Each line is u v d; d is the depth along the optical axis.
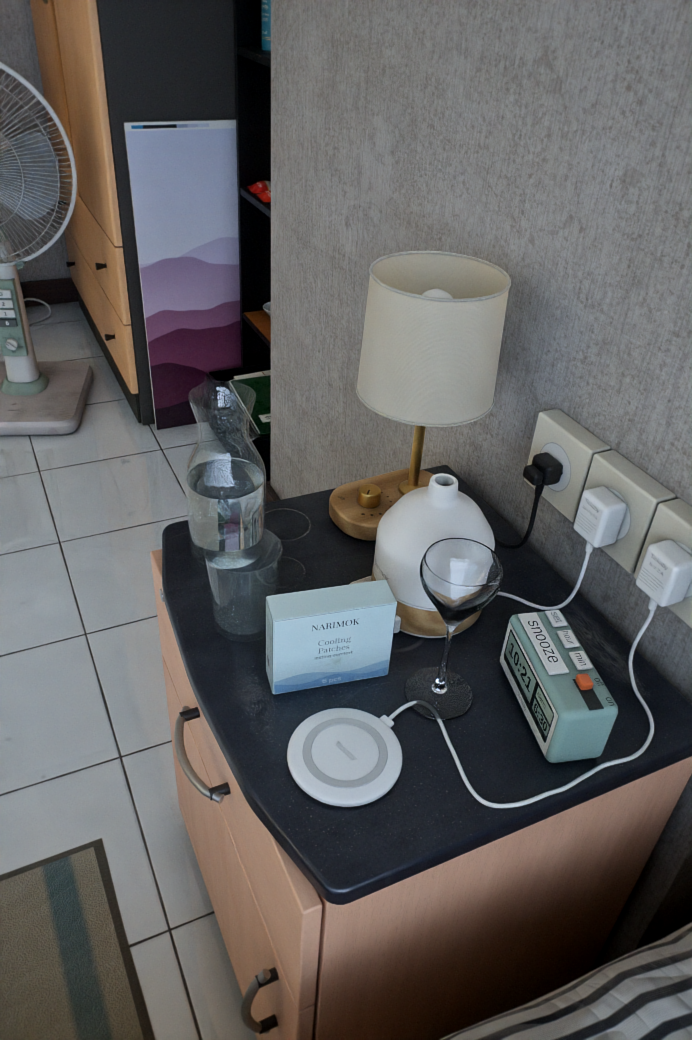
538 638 0.664
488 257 0.871
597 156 0.696
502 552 0.865
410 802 0.607
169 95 1.707
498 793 0.618
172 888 1.105
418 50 0.909
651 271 0.669
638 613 0.771
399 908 0.618
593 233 0.720
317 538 0.867
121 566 1.654
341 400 1.320
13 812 1.186
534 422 0.858
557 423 0.787
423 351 0.738
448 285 0.836
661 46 0.613
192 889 1.105
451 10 0.839
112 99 1.665
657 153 0.638
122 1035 0.951
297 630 0.646
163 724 1.332
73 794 1.216
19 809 1.190
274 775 0.620
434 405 0.767
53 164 1.781
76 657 1.442
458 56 0.845
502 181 0.822
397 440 1.164
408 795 0.612
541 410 0.842
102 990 0.990
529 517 0.903
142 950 1.036
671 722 0.685
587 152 0.706
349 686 0.698
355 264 1.168
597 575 0.815
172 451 2.028
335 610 0.647
